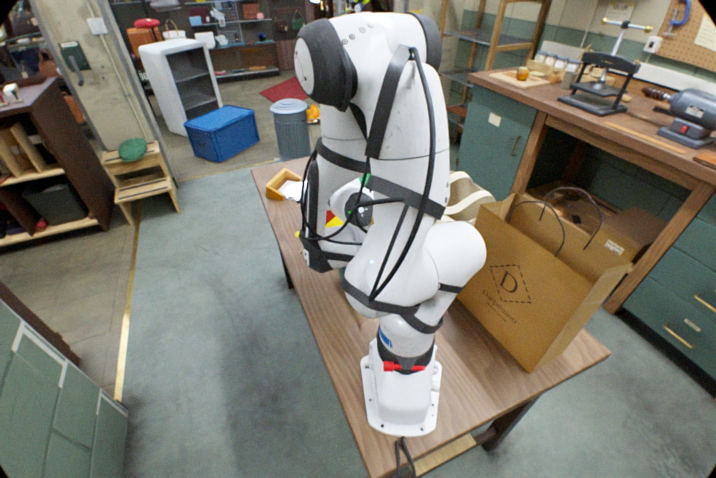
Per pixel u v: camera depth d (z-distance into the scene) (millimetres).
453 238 520
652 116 1607
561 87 1938
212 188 2806
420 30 444
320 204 646
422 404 640
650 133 1454
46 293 1942
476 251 529
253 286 1968
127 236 2336
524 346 738
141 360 1610
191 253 2193
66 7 1903
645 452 1280
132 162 2343
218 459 1287
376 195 467
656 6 1662
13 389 858
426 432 653
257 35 5226
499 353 791
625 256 1728
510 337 771
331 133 568
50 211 2198
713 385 1457
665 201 1887
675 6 1563
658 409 1403
